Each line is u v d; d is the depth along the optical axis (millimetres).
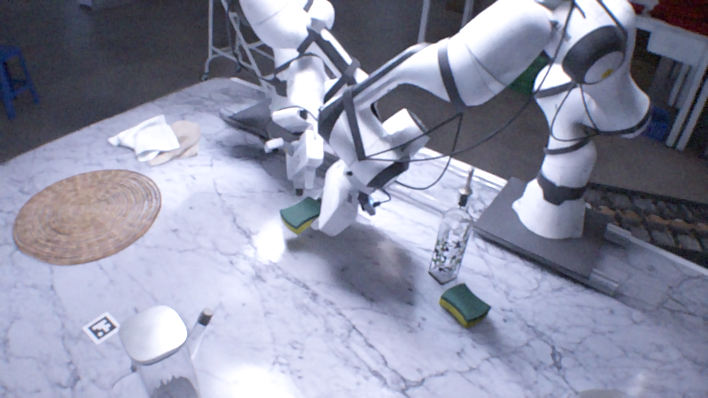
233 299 919
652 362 846
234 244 1050
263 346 835
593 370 830
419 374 810
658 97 4344
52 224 1038
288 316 897
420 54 711
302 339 855
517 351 862
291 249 1052
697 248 2137
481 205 1245
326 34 1008
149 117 1519
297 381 782
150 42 4391
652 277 1053
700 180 3008
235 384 766
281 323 881
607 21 619
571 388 796
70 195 1131
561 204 1050
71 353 775
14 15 5261
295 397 757
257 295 933
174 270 969
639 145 3358
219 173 1276
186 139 1372
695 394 781
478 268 1044
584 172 999
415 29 5324
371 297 953
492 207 1178
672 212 2388
